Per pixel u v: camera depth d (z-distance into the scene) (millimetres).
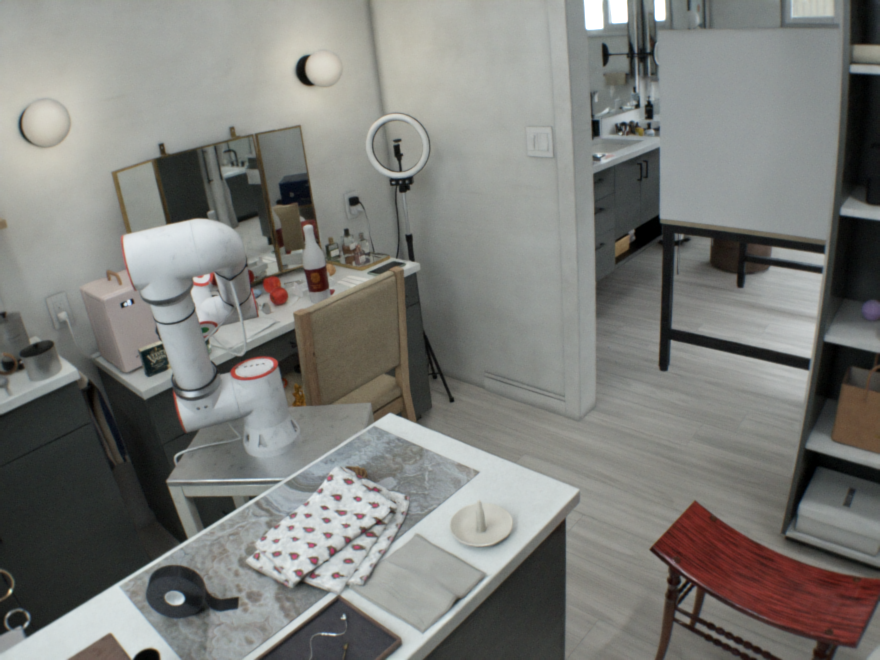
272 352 2202
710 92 2442
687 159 2619
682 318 3626
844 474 1965
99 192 2058
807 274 4011
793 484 1856
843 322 1701
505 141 2533
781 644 1627
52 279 1997
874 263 1741
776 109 2293
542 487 1085
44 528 1716
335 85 2692
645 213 3916
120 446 1947
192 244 1231
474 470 1148
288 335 2239
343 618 855
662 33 2474
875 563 1736
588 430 2737
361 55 2758
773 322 3444
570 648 1746
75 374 1701
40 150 1878
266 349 2181
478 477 1132
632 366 3193
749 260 3821
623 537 2128
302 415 1734
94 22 1904
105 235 2106
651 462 2480
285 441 1575
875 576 1768
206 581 952
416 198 2989
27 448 1646
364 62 2779
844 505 1835
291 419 1610
